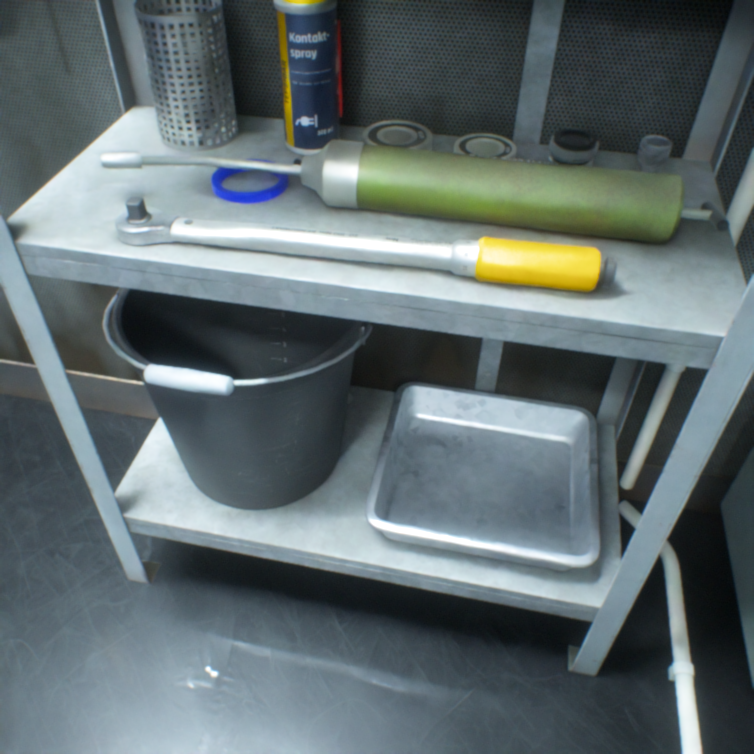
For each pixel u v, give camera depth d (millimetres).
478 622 951
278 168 644
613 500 903
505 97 730
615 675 900
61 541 1040
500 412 975
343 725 854
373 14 702
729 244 609
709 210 595
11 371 1212
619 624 805
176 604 968
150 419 1219
